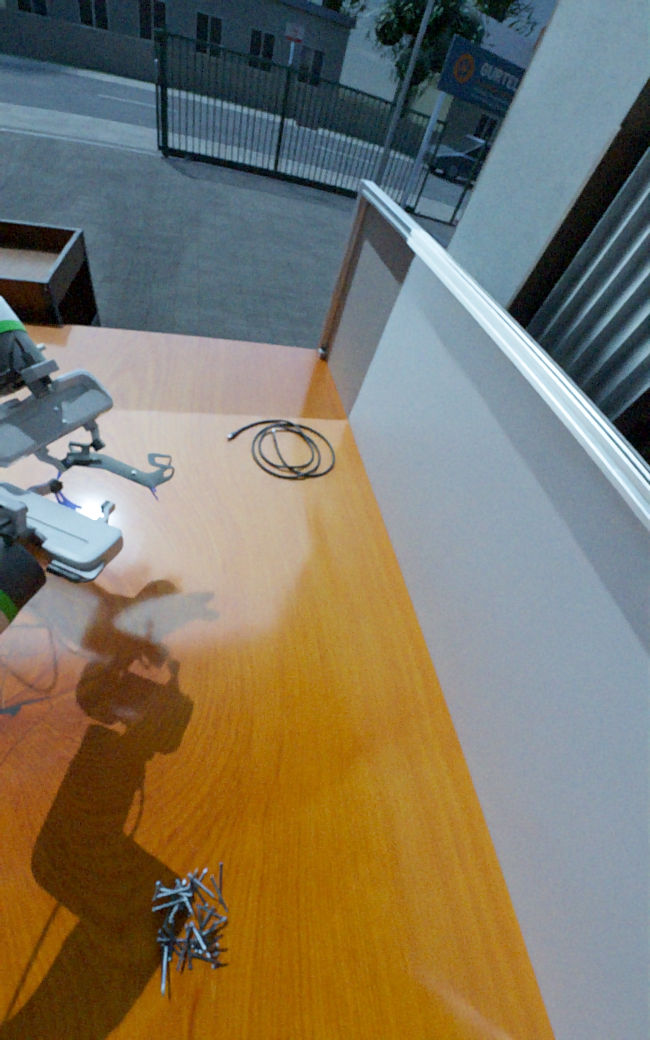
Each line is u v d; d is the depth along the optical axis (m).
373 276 1.035
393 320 0.936
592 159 0.500
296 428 1.152
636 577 0.410
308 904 0.517
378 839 0.588
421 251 0.757
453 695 0.732
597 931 0.429
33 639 0.639
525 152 0.610
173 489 0.906
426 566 0.821
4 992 0.389
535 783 0.539
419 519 0.845
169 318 2.816
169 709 0.631
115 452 0.930
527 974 0.514
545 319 0.677
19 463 0.842
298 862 0.546
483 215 0.719
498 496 0.617
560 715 0.503
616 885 0.413
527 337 0.544
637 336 0.519
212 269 3.513
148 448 0.963
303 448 1.106
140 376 1.123
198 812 0.555
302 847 0.559
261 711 0.665
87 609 0.694
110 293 2.842
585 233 0.578
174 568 0.787
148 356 1.191
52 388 0.522
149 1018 0.408
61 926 0.439
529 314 0.694
